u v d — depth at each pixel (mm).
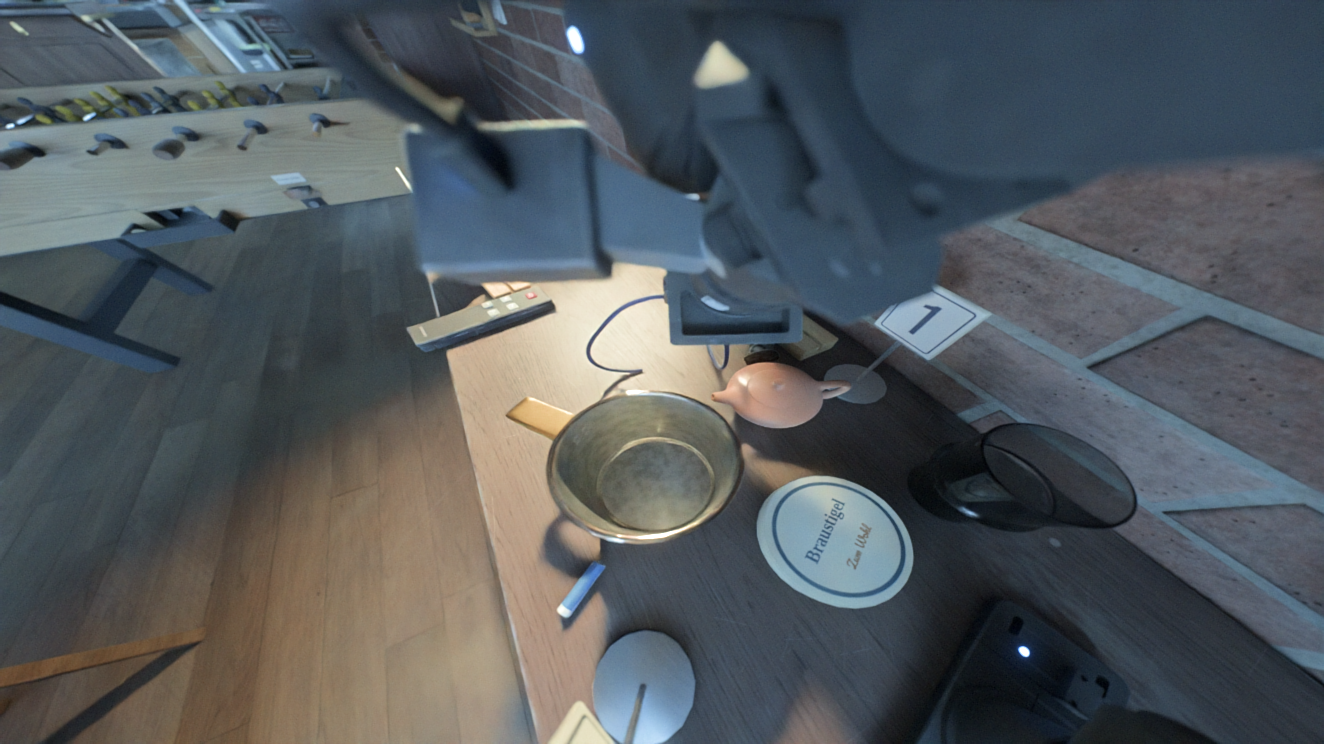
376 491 1085
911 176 62
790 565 250
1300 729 210
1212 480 223
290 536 999
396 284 1809
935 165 54
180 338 1548
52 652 830
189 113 893
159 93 1134
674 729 208
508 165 78
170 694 780
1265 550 218
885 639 239
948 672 225
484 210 80
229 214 1078
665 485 310
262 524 1021
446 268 83
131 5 2573
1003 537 281
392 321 1616
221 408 1296
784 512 274
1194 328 199
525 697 774
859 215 60
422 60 1576
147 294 1763
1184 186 179
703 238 111
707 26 69
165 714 759
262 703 770
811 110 57
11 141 818
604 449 302
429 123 56
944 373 354
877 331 400
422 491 1083
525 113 1416
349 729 743
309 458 1160
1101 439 264
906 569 248
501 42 1195
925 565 268
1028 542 279
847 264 87
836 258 87
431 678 795
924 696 220
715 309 189
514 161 79
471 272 85
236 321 1622
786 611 250
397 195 1247
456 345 430
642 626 244
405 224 2244
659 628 244
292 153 1023
